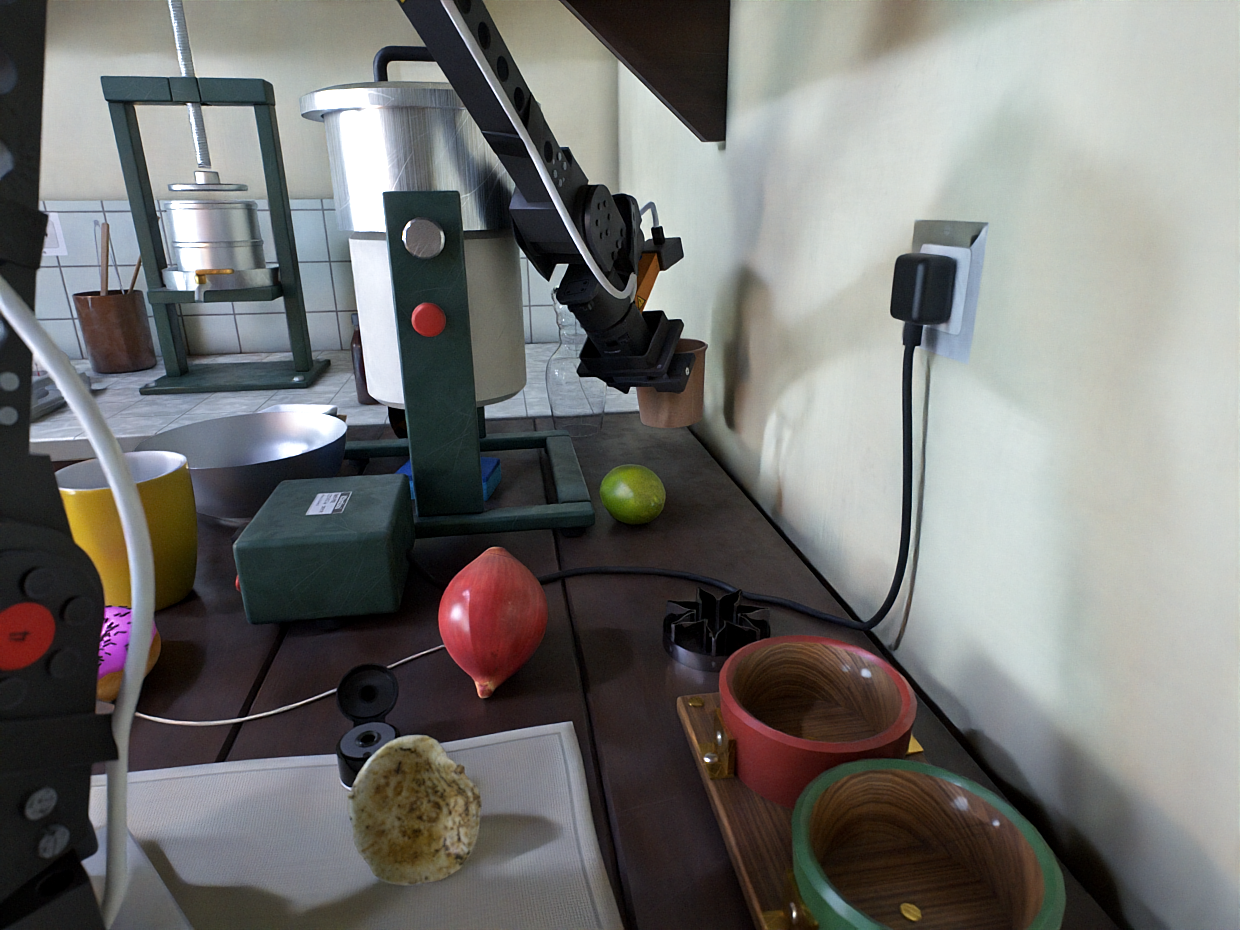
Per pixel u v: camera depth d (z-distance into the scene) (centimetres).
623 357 75.8
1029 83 37.4
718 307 92.9
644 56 81.4
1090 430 34.9
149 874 33.1
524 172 58.3
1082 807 36.9
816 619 55.8
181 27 115.0
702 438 104.4
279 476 68.9
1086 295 34.6
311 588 53.1
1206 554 29.4
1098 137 33.4
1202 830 30.4
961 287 43.9
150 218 122.5
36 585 23.6
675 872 34.9
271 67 142.9
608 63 152.2
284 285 128.3
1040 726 39.5
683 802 38.9
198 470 65.9
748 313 81.8
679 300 112.7
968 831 32.7
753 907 32.0
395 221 59.3
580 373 80.1
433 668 50.3
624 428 103.2
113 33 137.2
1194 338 29.4
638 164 137.3
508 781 40.3
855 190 56.0
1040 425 38.1
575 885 34.1
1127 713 33.8
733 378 88.6
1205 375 29.0
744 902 33.3
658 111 118.6
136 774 41.0
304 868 35.1
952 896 31.6
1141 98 31.0
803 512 69.9
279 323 156.7
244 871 35.0
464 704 46.6
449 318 62.4
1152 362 31.3
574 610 57.3
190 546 58.1
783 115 68.7
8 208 23.8
